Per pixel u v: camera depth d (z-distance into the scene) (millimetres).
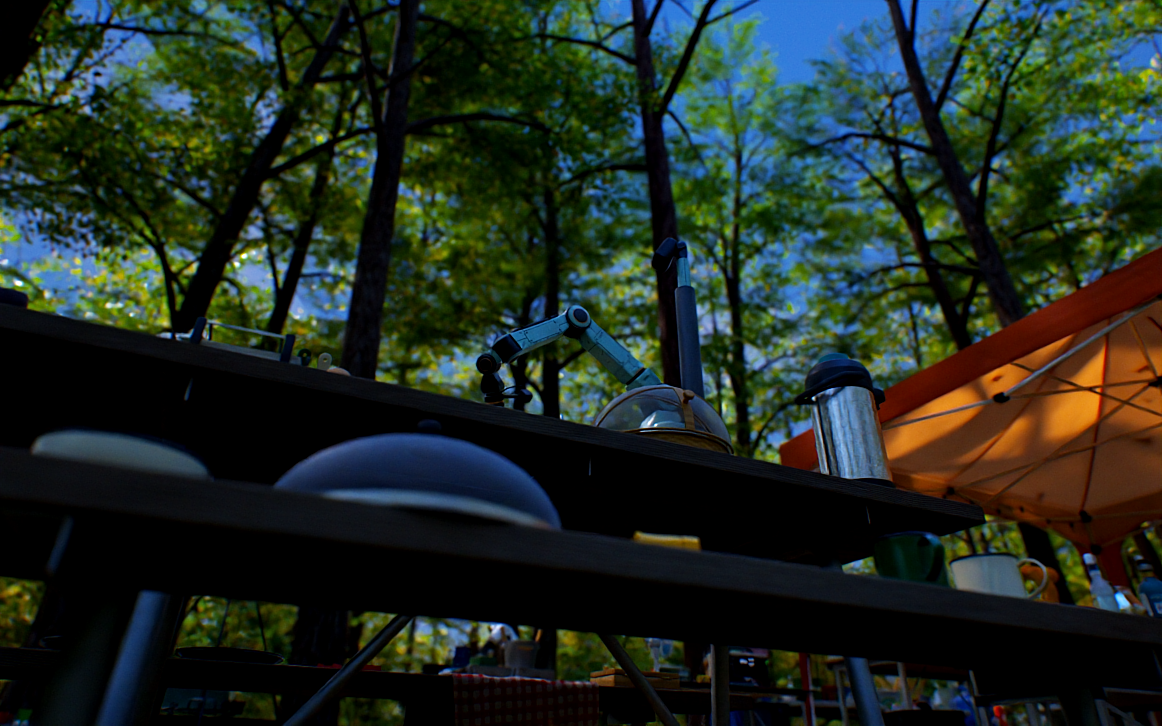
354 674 1183
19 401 1062
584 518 1515
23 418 1115
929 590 791
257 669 1539
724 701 1669
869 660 4255
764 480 1299
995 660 1052
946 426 4760
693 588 669
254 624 16600
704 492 1360
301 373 1021
